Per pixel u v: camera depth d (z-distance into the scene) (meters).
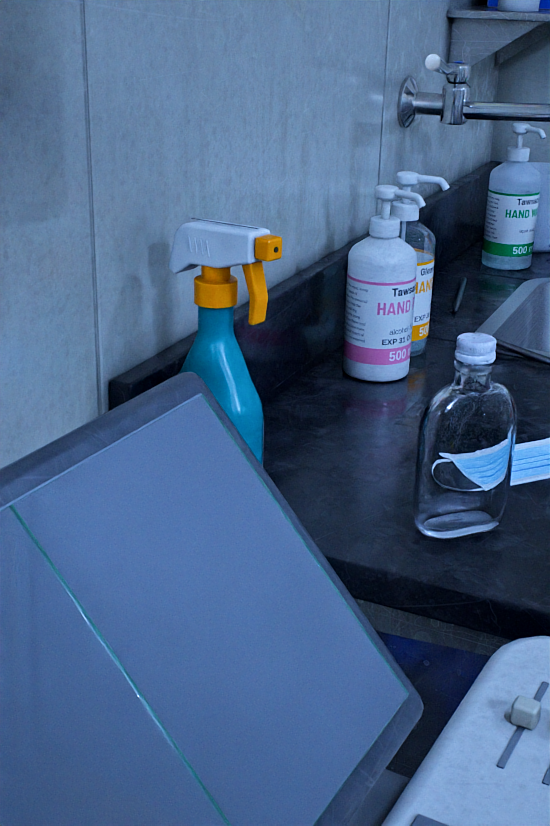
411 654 1.278
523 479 0.941
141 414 0.450
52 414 0.789
